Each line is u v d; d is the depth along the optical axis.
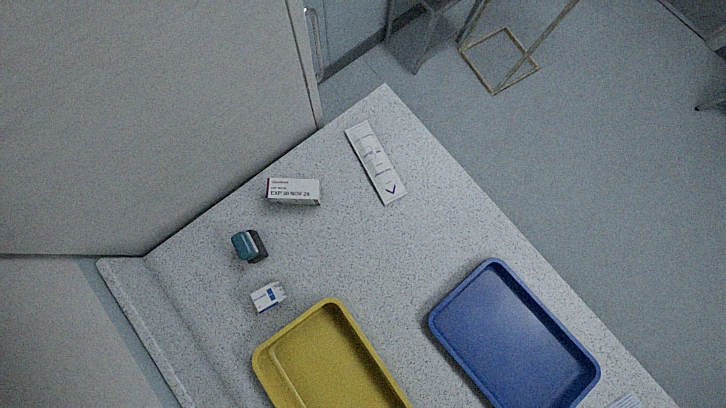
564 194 1.495
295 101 0.481
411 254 0.542
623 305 1.389
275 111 0.466
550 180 1.510
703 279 1.417
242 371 0.500
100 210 0.387
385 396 0.493
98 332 0.391
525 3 1.725
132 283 0.467
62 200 0.332
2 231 0.313
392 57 1.645
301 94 0.475
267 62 0.367
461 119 1.573
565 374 0.502
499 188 1.499
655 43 1.679
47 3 0.192
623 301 1.393
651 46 1.674
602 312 1.382
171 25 0.255
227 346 0.508
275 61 0.375
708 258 1.437
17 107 0.229
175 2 0.242
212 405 0.439
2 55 0.198
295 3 0.324
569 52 1.662
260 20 0.310
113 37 0.233
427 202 0.562
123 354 0.402
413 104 1.588
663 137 1.563
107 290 0.453
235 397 0.492
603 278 1.414
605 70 1.641
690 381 1.326
